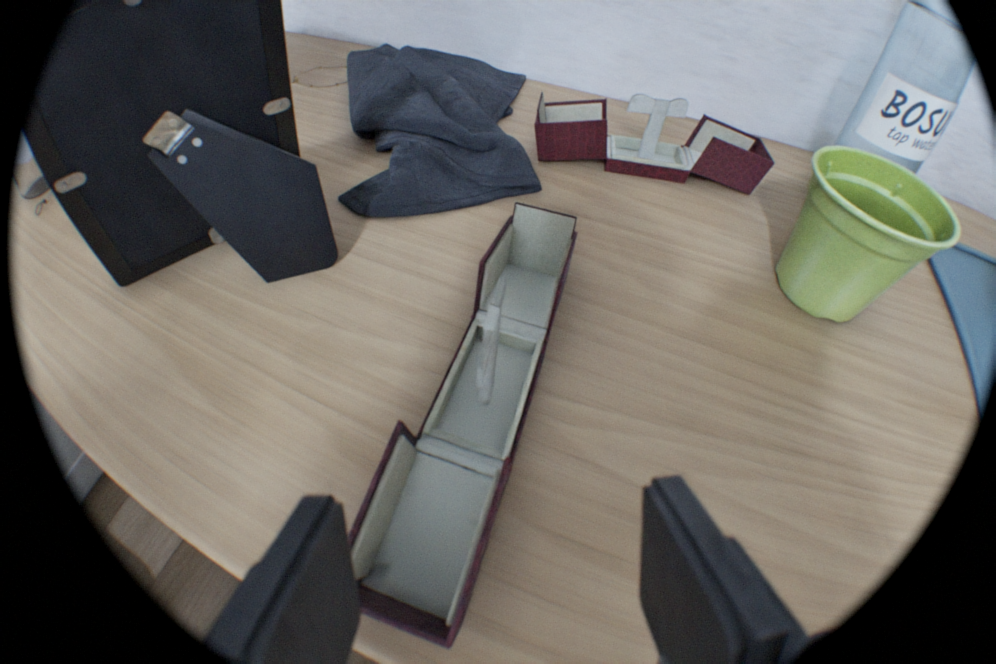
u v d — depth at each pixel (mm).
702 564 58
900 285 296
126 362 204
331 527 72
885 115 294
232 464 176
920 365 242
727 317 262
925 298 287
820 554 164
